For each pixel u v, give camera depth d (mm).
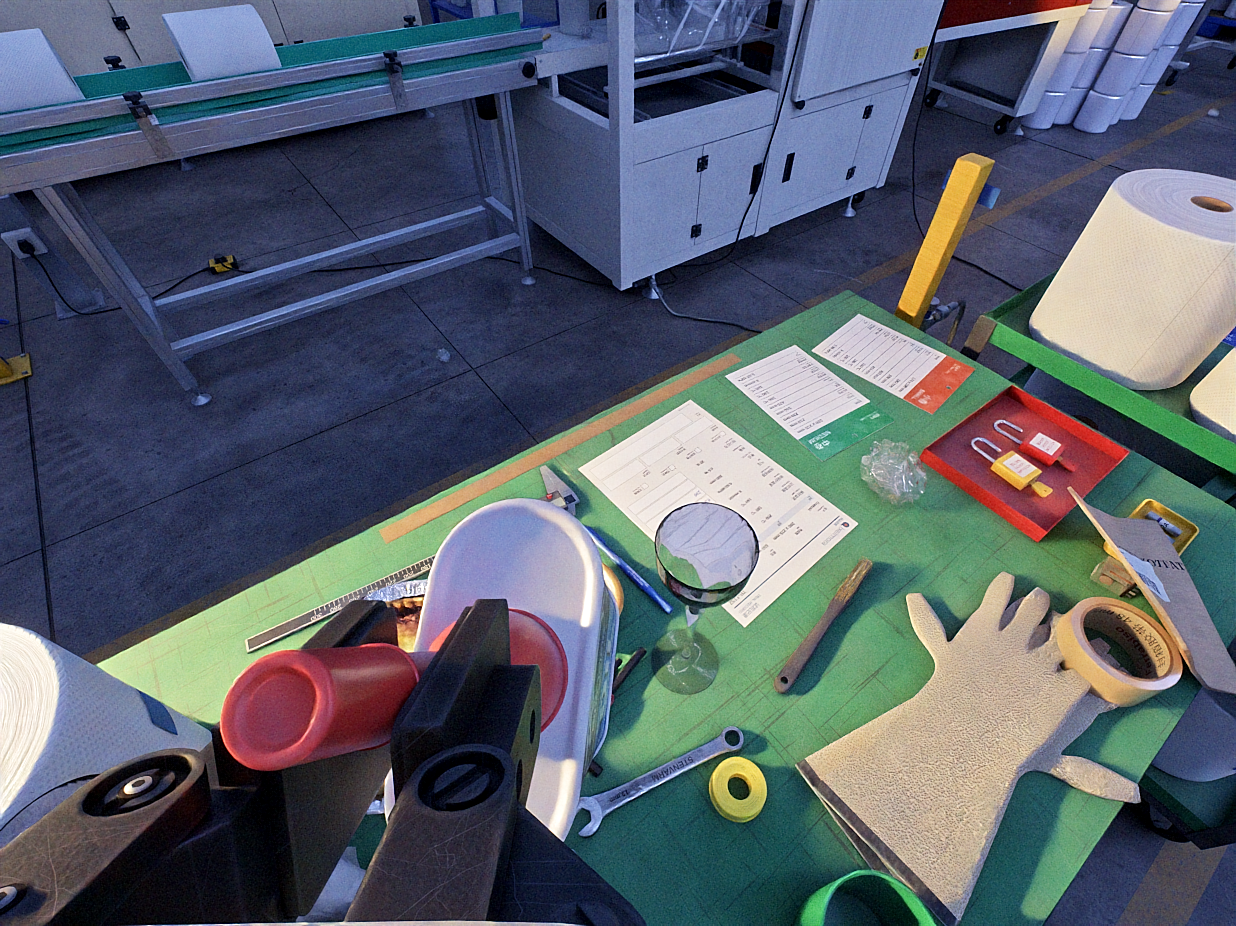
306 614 632
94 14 2688
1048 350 893
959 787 517
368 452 1857
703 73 2243
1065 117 3855
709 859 494
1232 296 756
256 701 62
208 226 2814
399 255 2661
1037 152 3578
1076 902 1116
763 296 2482
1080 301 864
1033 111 3668
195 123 1544
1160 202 785
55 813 61
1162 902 1118
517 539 178
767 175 2402
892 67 2419
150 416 1950
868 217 2976
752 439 822
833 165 2633
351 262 2615
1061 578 680
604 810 512
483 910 51
